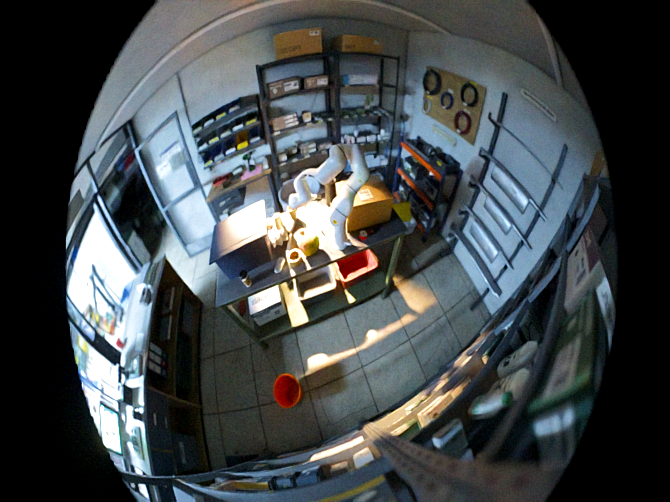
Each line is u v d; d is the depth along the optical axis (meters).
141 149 1.034
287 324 1.672
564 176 0.470
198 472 0.784
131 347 0.676
